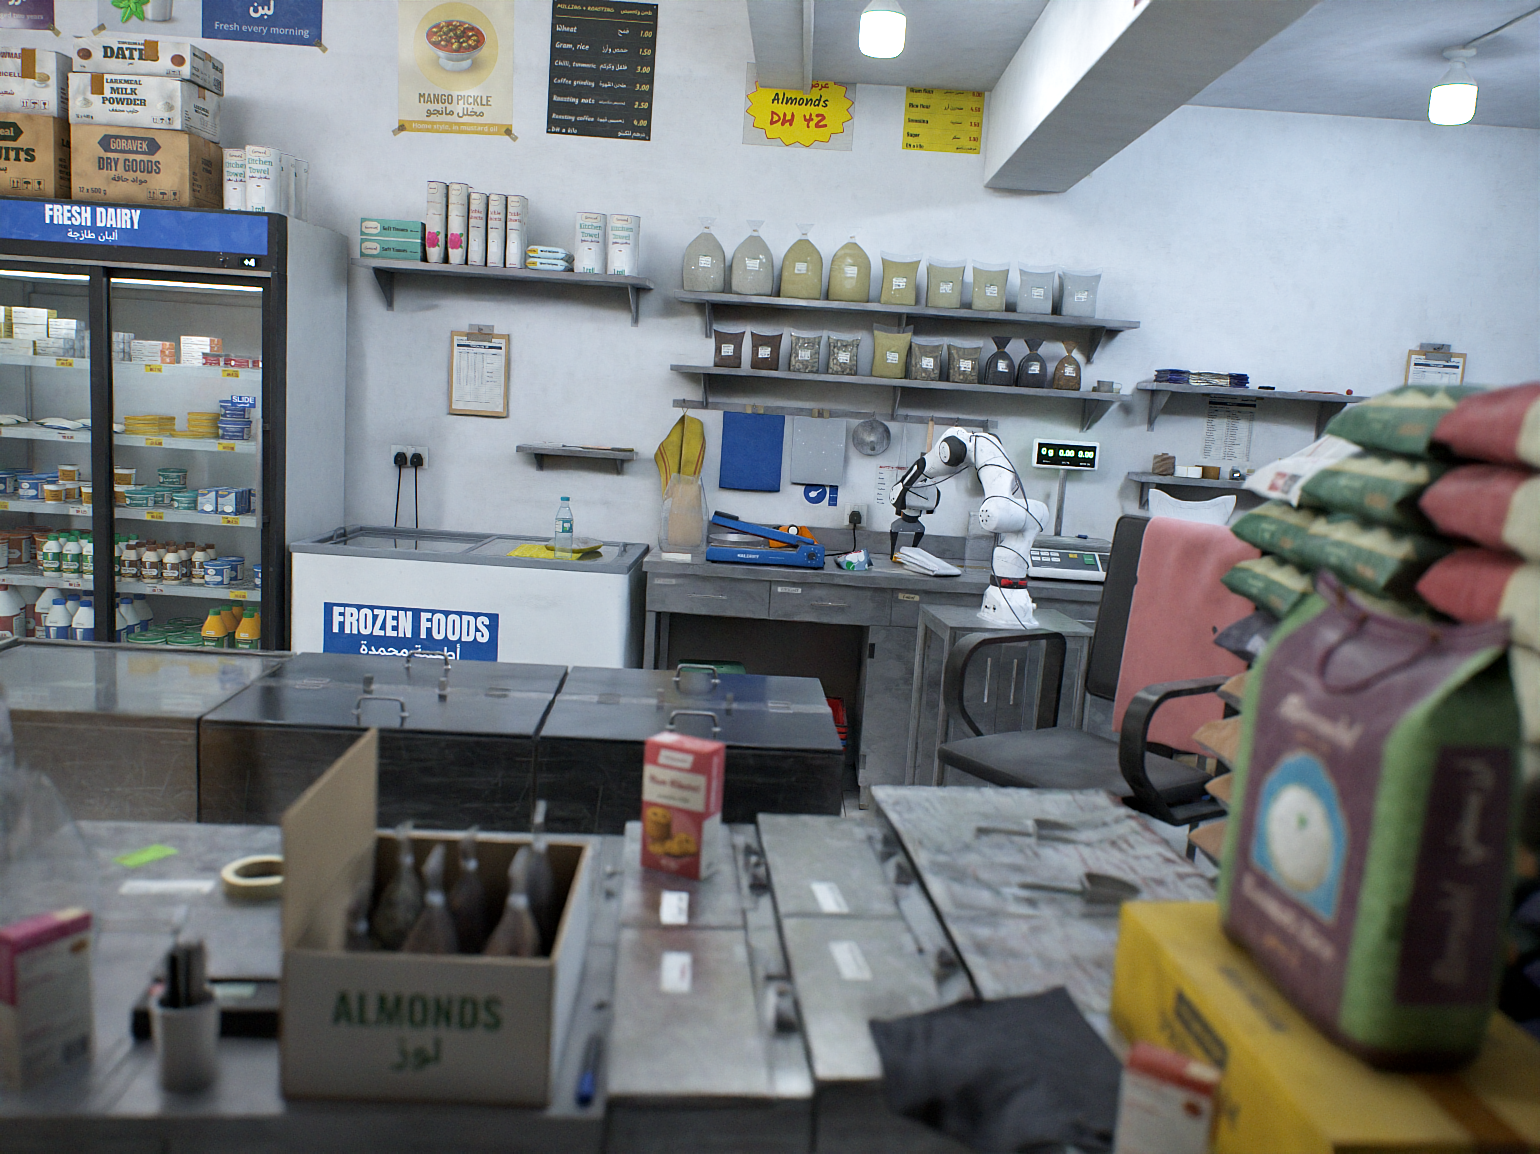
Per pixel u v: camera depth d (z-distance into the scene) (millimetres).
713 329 4763
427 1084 1317
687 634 5123
